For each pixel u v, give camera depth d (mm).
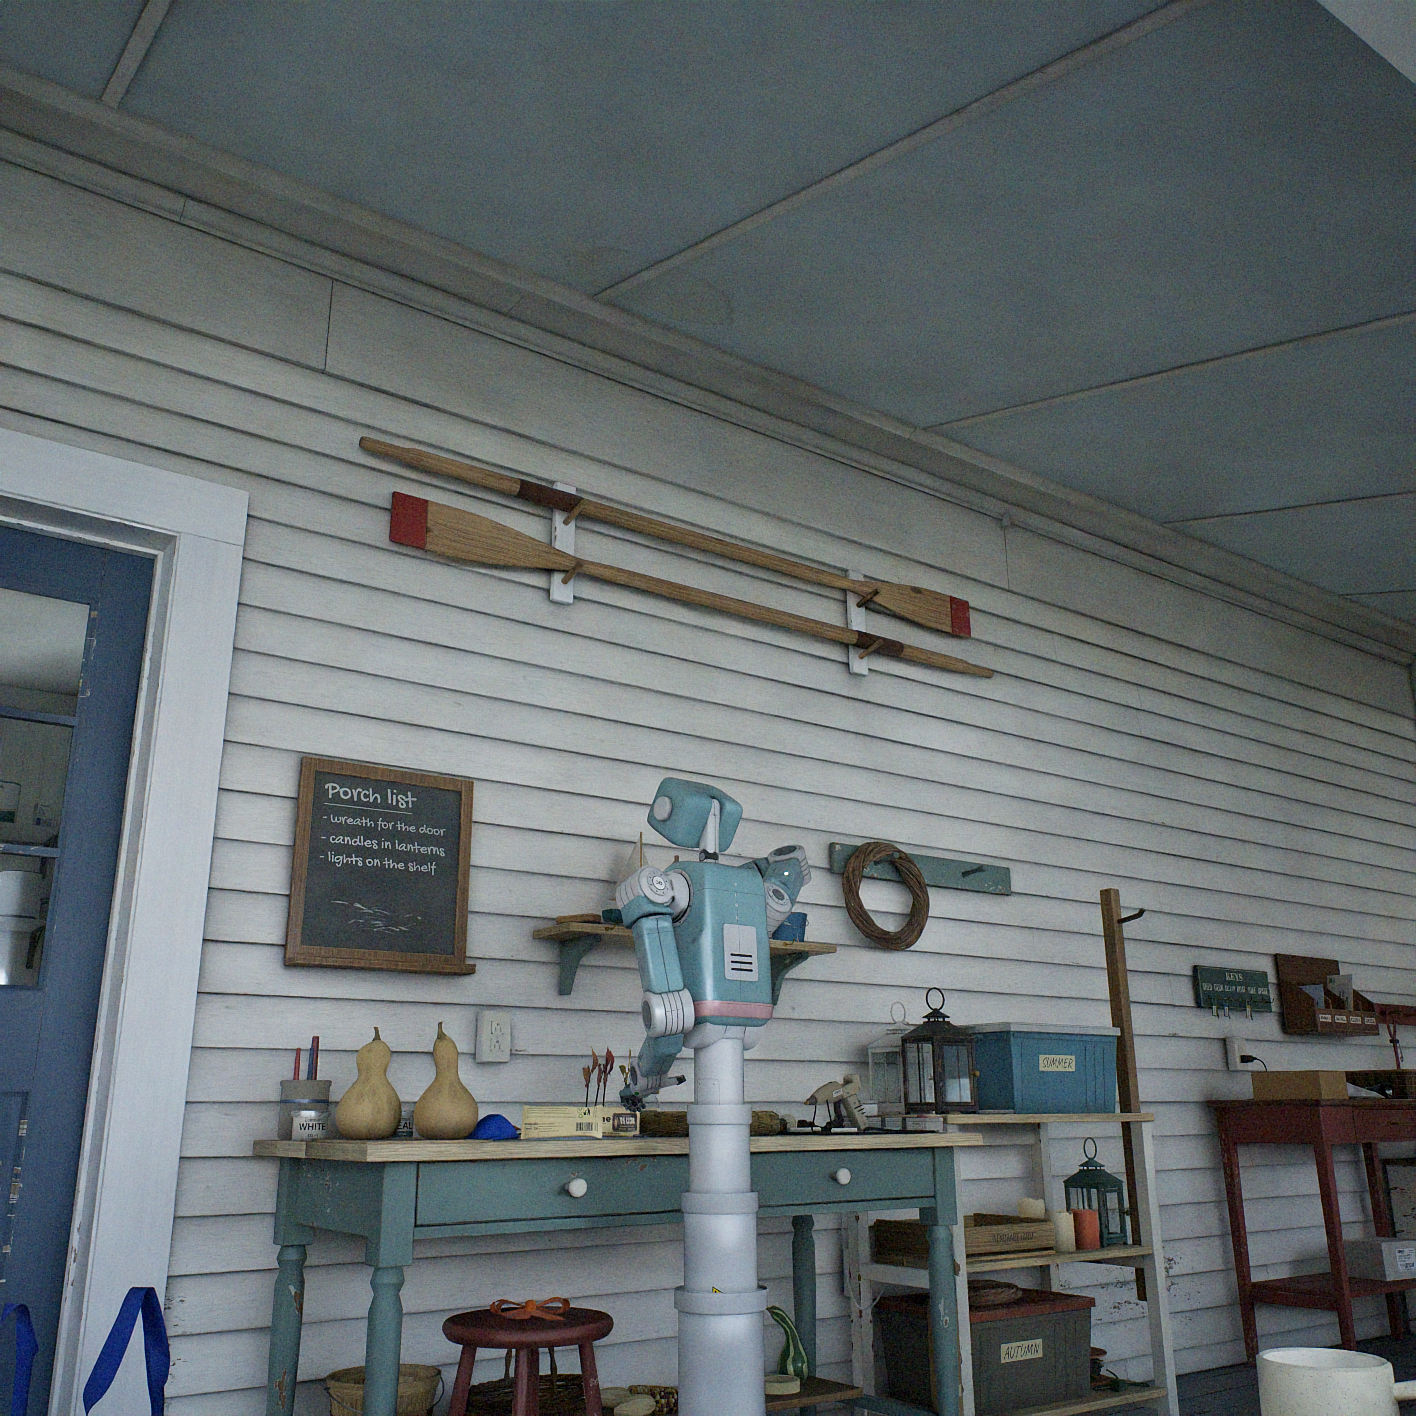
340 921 2904
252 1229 2669
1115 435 3965
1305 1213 4755
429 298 3417
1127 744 4809
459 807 3140
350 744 3037
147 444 2922
